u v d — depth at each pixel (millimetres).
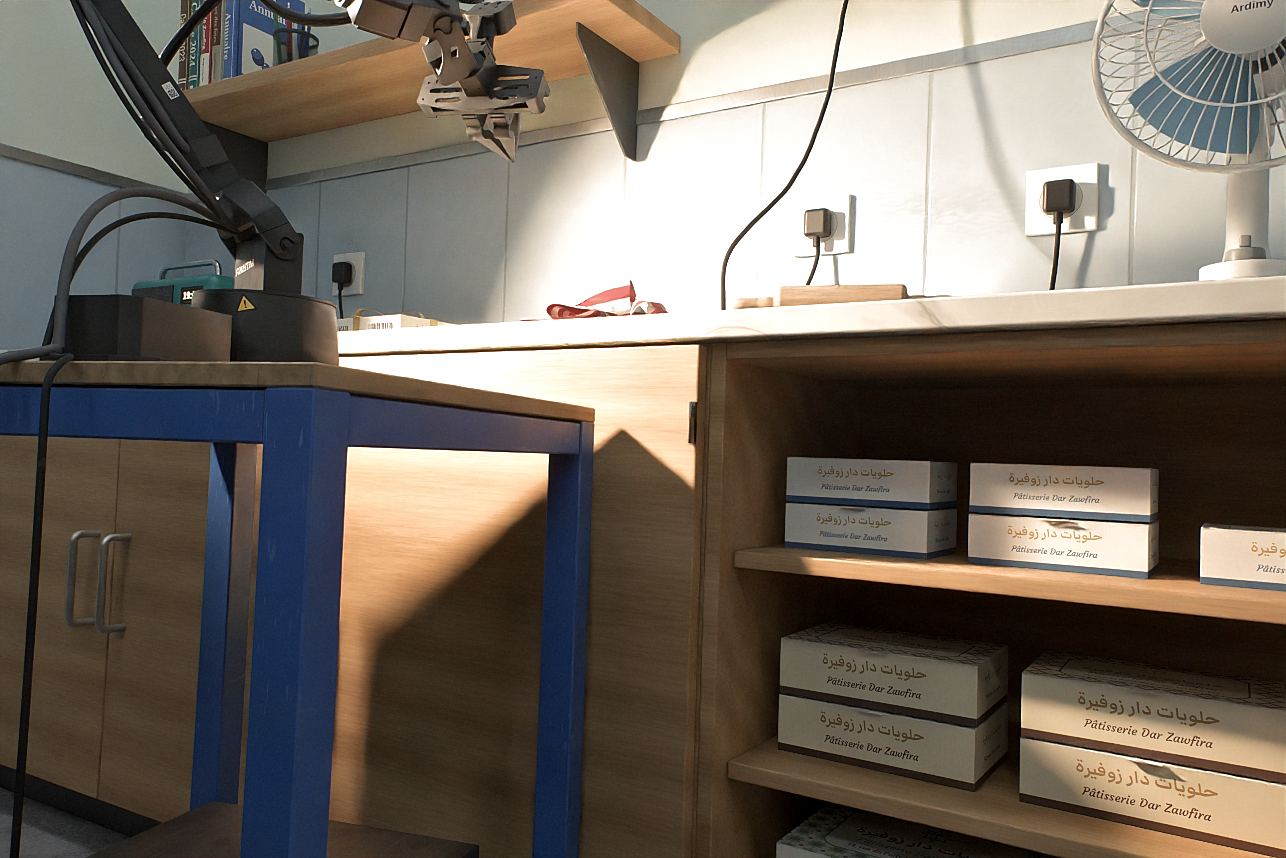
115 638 1539
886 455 1338
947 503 1071
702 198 1525
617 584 1049
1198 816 862
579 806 1041
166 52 925
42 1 1985
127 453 1546
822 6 1433
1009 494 969
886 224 1366
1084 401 1210
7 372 683
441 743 1171
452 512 1180
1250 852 841
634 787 1026
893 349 920
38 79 1978
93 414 661
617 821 1035
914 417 1320
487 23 1109
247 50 1907
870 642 1067
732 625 1034
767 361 1023
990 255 1289
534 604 1107
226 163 870
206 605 1163
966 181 1310
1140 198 1199
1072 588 857
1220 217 1154
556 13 1430
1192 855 827
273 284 871
